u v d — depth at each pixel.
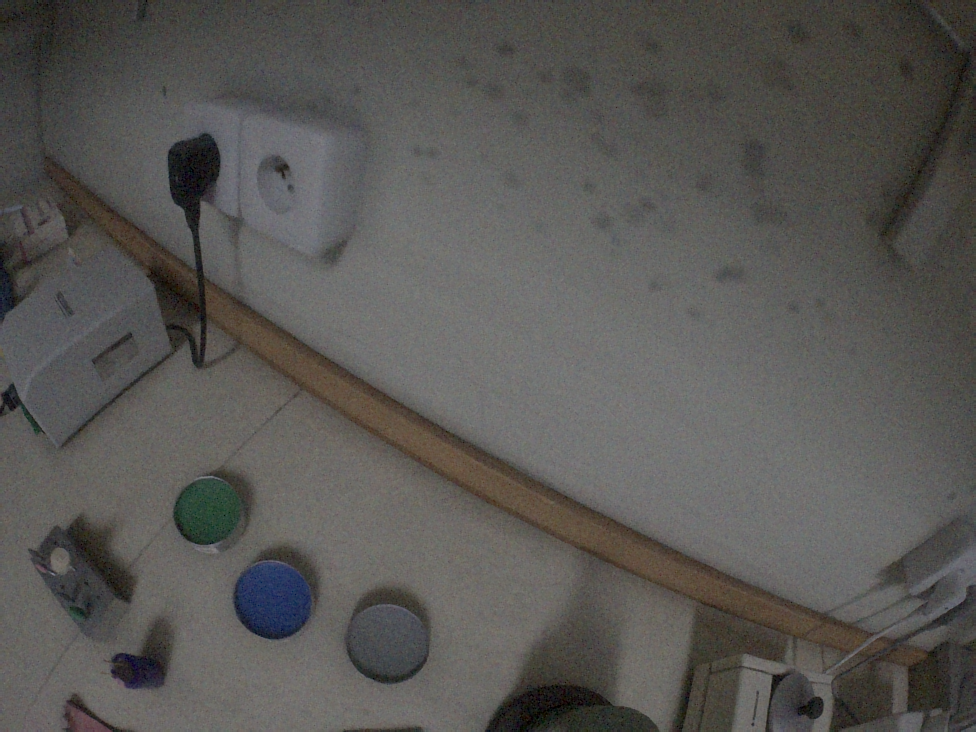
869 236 0.117
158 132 0.261
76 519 0.186
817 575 0.250
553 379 0.250
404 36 0.154
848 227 0.122
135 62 0.214
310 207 0.196
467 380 0.283
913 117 0.072
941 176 0.071
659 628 0.291
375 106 0.185
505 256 0.213
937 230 0.085
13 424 0.191
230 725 0.148
